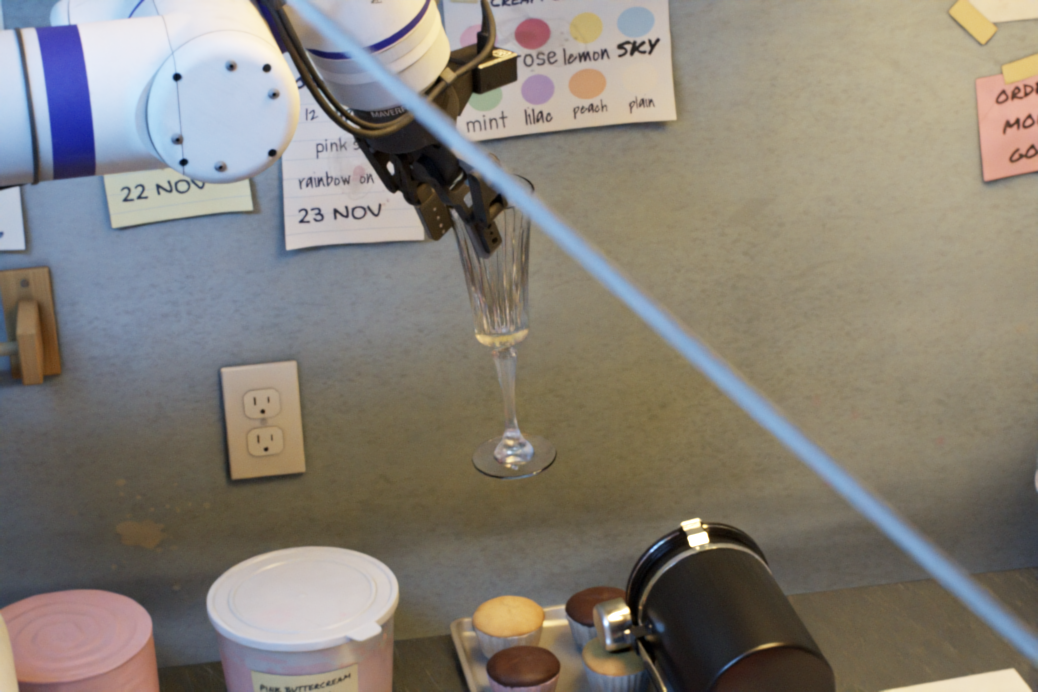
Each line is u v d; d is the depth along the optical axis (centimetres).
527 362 249.5
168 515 250.3
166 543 251.5
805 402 256.0
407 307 245.3
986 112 246.1
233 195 237.4
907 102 244.6
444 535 255.8
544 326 248.3
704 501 258.7
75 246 237.7
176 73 166.6
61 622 233.9
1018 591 252.2
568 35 236.6
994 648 243.1
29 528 248.6
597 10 236.1
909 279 252.2
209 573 253.5
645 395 252.9
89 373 243.0
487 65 198.5
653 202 244.8
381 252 242.6
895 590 253.2
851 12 240.1
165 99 167.0
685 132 242.4
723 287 249.5
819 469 57.9
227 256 240.4
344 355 246.3
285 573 238.4
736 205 246.2
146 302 241.0
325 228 240.1
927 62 243.3
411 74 189.4
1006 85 245.3
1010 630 56.1
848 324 253.2
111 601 236.6
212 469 249.0
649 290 248.4
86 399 244.1
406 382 248.4
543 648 238.0
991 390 258.6
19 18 228.4
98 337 241.7
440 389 249.3
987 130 246.8
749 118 242.8
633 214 245.0
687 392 253.5
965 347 256.2
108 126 167.7
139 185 235.9
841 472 57.7
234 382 245.0
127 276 239.7
